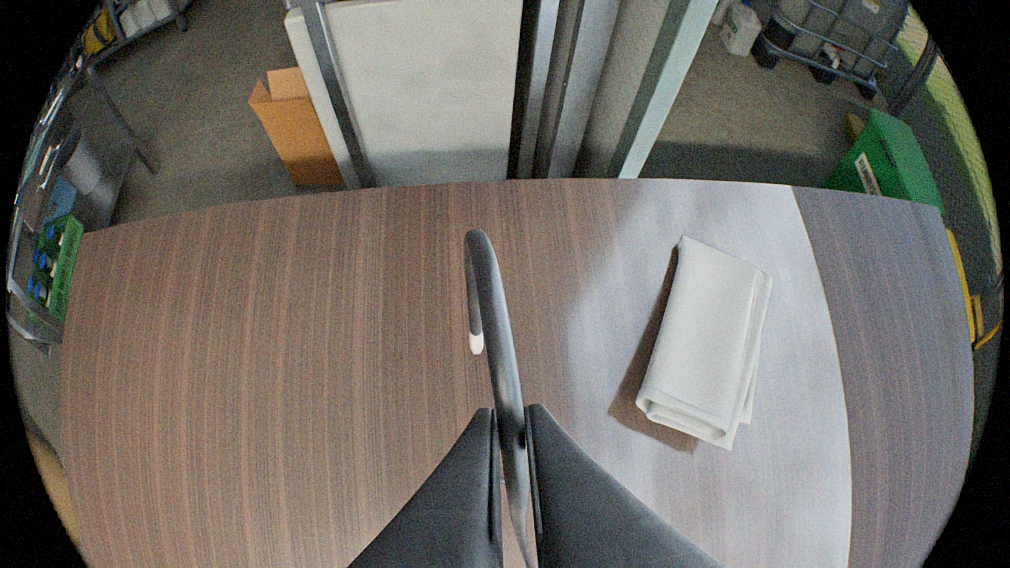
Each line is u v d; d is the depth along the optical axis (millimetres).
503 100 1091
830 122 1847
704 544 430
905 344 526
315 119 1220
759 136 1742
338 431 461
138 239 529
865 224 599
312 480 440
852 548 415
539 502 88
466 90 1049
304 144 1324
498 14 838
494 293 111
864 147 1212
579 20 765
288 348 490
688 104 1770
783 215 588
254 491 429
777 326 526
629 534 74
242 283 514
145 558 370
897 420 481
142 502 401
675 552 68
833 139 1801
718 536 433
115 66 1884
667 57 643
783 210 592
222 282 513
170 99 1714
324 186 1539
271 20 1913
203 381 468
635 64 798
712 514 443
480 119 1153
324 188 1536
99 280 502
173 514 403
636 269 544
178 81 1761
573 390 490
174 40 1911
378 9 791
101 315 484
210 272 517
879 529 420
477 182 576
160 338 481
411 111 1101
